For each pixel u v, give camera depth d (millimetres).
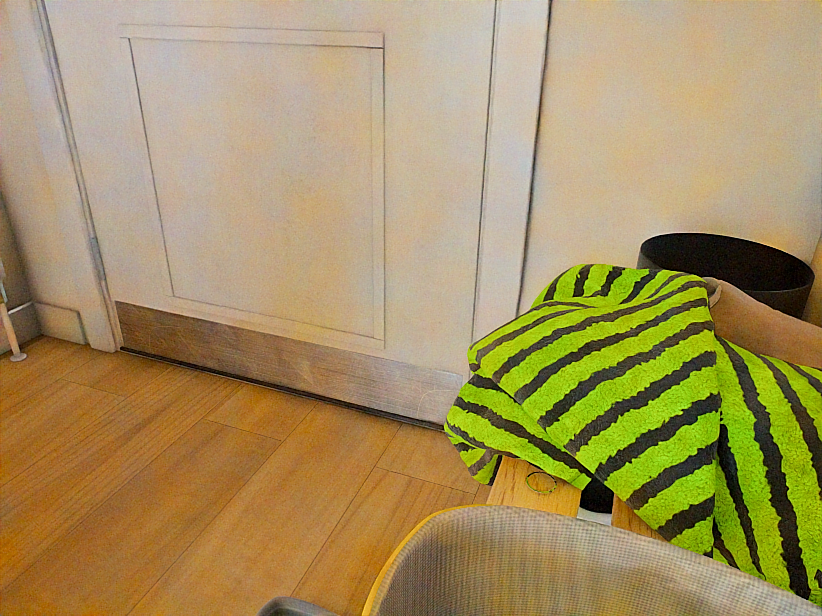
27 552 905
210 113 1082
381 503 1014
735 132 800
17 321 1438
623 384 373
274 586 863
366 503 1013
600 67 826
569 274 507
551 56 842
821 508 315
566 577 117
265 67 1007
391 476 1073
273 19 967
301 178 1071
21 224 1379
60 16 1110
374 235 1060
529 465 412
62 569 880
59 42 1135
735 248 826
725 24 755
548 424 392
